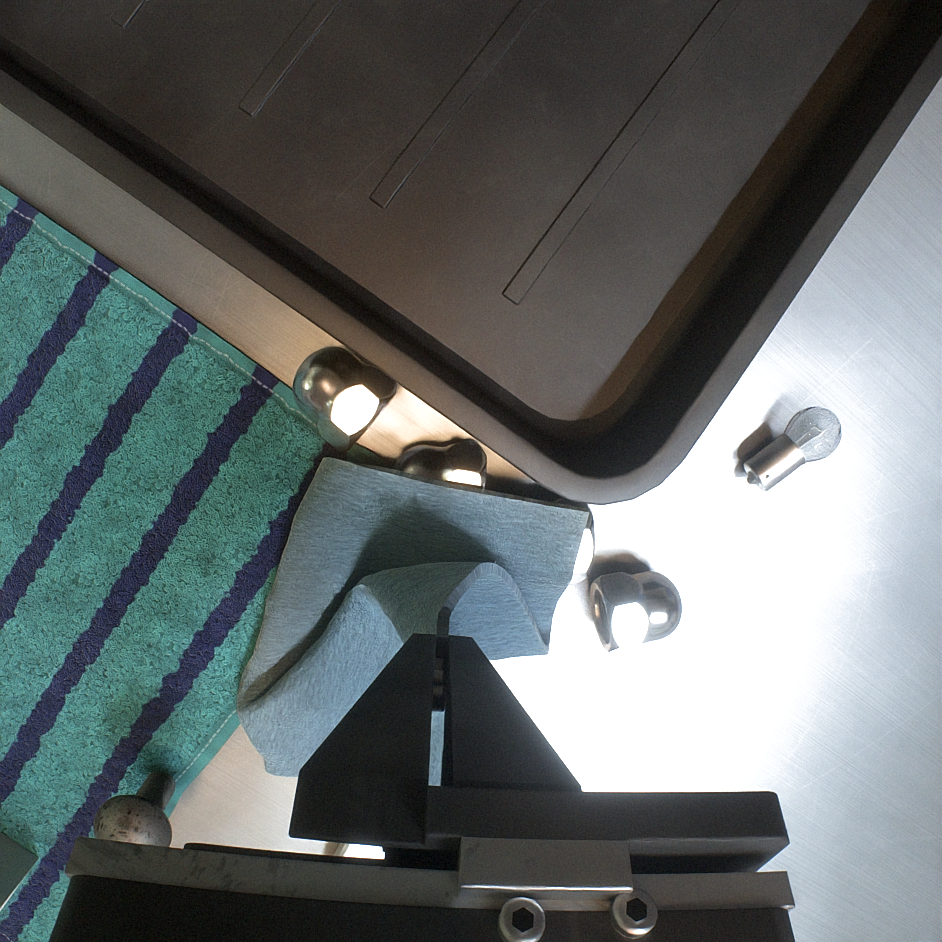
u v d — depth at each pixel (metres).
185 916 0.079
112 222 0.258
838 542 0.303
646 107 0.266
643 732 0.306
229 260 0.222
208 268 0.264
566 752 0.304
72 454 0.264
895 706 0.318
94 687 0.277
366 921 0.081
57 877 0.286
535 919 0.081
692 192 0.273
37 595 0.270
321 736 0.280
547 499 0.288
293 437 0.272
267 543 0.276
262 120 0.255
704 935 0.083
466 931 0.082
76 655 0.274
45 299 0.256
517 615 0.261
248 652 0.281
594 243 0.273
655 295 0.278
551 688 0.299
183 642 0.278
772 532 0.299
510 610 0.260
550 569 0.258
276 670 0.274
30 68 0.241
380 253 0.266
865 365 0.294
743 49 0.268
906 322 0.293
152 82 0.249
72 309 0.257
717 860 0.094
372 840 0.089
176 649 0.278
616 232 0.273
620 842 0.087
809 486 0.298
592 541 0.261
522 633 0.267
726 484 0.294
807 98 0.273
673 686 0.304
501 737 0.116
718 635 0.303
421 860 0.094
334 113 0.257
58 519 0.267
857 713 0.316
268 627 0.268
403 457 0.260
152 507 0.270
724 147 0.272
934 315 0.294
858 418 0.297
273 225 0.260
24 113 0.209
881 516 0.304
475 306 0.272
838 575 0.305
